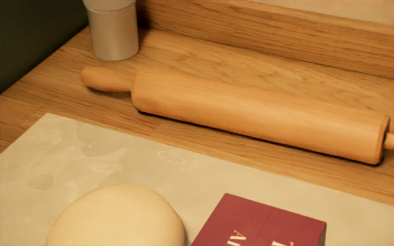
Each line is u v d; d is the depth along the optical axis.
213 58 0.906
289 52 0.894
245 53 0.913
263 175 0.694
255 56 0.906
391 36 0.822
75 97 0.847
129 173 0.703
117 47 0.896
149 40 0.949
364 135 0.700
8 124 0.808
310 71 0.873
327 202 0.660
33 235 0.640
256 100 0.741
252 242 0.477
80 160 0.723
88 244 0.570
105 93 0.851
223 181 0.689
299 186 0.679
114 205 0.596
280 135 0.735
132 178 0.697
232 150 0.755
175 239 0.591
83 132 0.760
